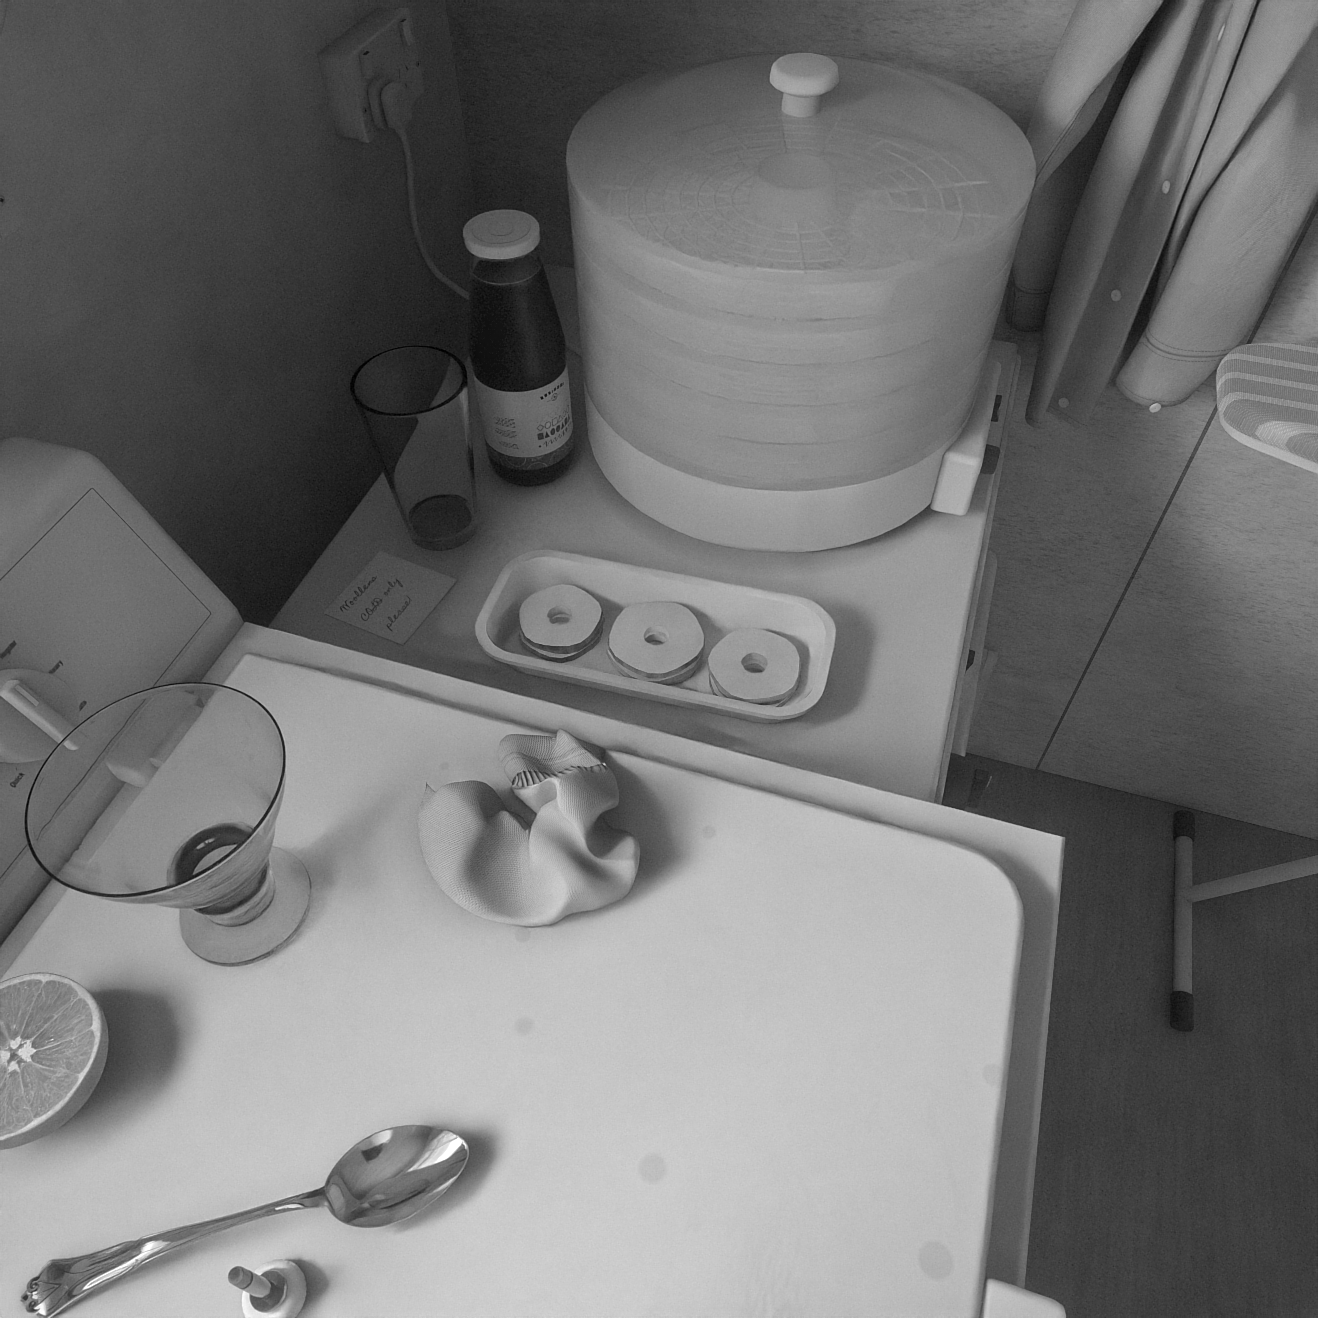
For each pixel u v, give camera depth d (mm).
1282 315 1013
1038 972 507
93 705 566
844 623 802
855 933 498
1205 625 1330
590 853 490
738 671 745
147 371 775
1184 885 1501
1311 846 1565
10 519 537
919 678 767
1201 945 1469
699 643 762
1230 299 913
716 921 503
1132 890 1523
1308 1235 1239
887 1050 463
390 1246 417
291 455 974
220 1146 441
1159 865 1548
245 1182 432
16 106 623
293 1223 422
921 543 856
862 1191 427
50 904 535
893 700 755
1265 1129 1314
